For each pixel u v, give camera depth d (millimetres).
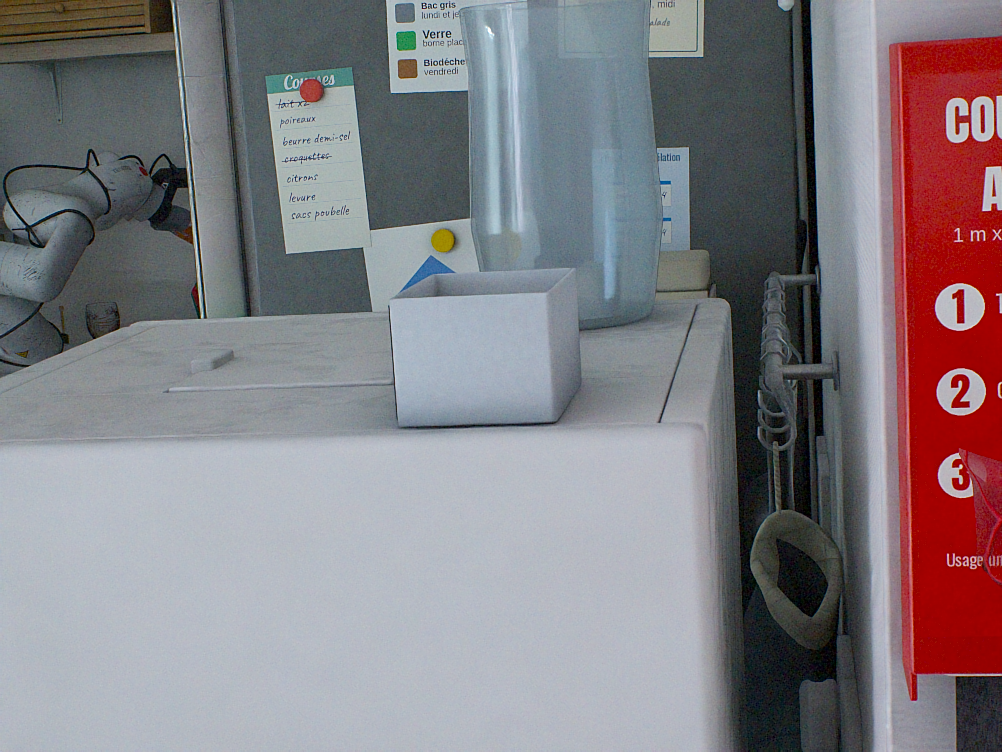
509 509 748
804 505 1758
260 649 780
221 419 822
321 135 1766
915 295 607
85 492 780
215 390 906
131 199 2933
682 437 730
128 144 3768
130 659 792
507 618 758
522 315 752
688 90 1697
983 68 589
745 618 1283
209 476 768
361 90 1751
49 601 793
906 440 619
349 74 1750
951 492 618
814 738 1061
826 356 1510
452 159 1749
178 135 3745
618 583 746
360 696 777
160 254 3804
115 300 3843
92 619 792
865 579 841
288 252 1796
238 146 1796
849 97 838
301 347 1022
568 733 763
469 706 769
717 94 1693
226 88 1776
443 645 765
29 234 2680
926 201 600
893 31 636
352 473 757
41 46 3525
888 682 685
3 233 3774
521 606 756
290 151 1775
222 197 1798
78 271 3844
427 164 1755
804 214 2646
